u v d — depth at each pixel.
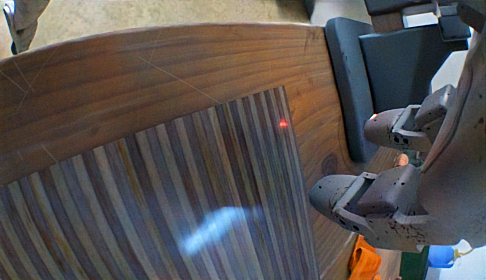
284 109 0.151
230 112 0.122
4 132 0.055
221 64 0.121
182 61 0.106
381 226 0.087
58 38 0.747
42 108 0.066
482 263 0.520
